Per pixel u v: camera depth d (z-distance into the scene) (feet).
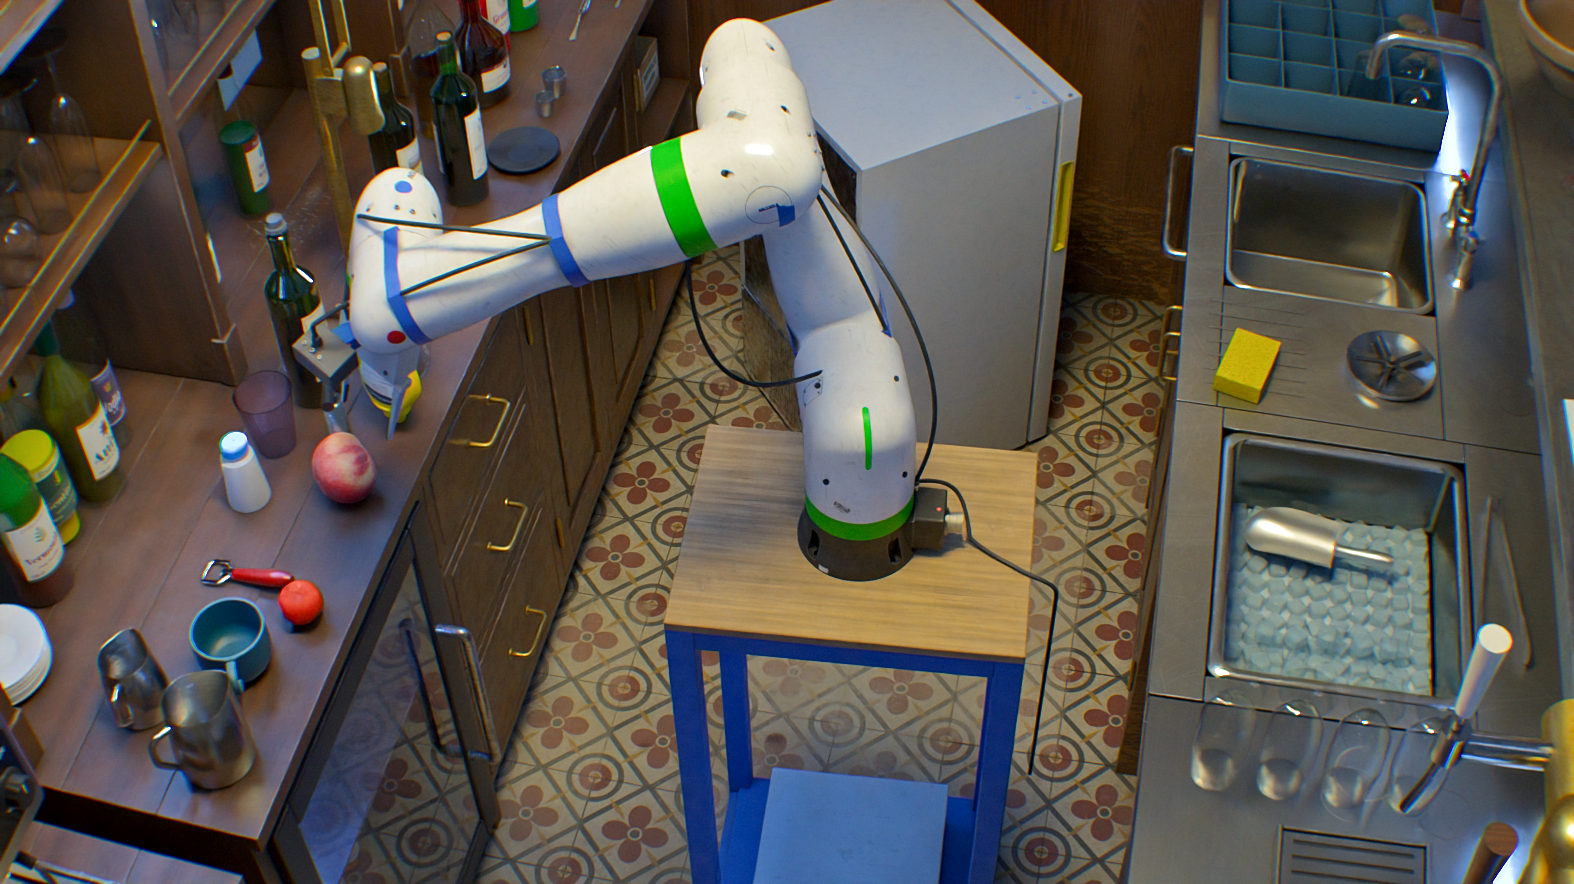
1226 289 9.023
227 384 8.541
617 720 10.908
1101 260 13.227
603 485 12.213
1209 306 8.936
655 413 12.666
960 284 10.952
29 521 7.284
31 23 6.342
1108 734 10.781
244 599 7.350
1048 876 10.123
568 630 11.380
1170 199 11.254
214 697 7.065
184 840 7.065
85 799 6.962
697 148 6.164
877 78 10.530
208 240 8.621
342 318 7.208
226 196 9.569
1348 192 9.753
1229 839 6.858
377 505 8.015
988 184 10.504
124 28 7.098
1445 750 5.651
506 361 9.408
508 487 9.741
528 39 10.509
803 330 7.454
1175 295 12.760
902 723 10.869
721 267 13.705
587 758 10.721
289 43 10.009
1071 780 10.564
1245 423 8.382
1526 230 8.311
